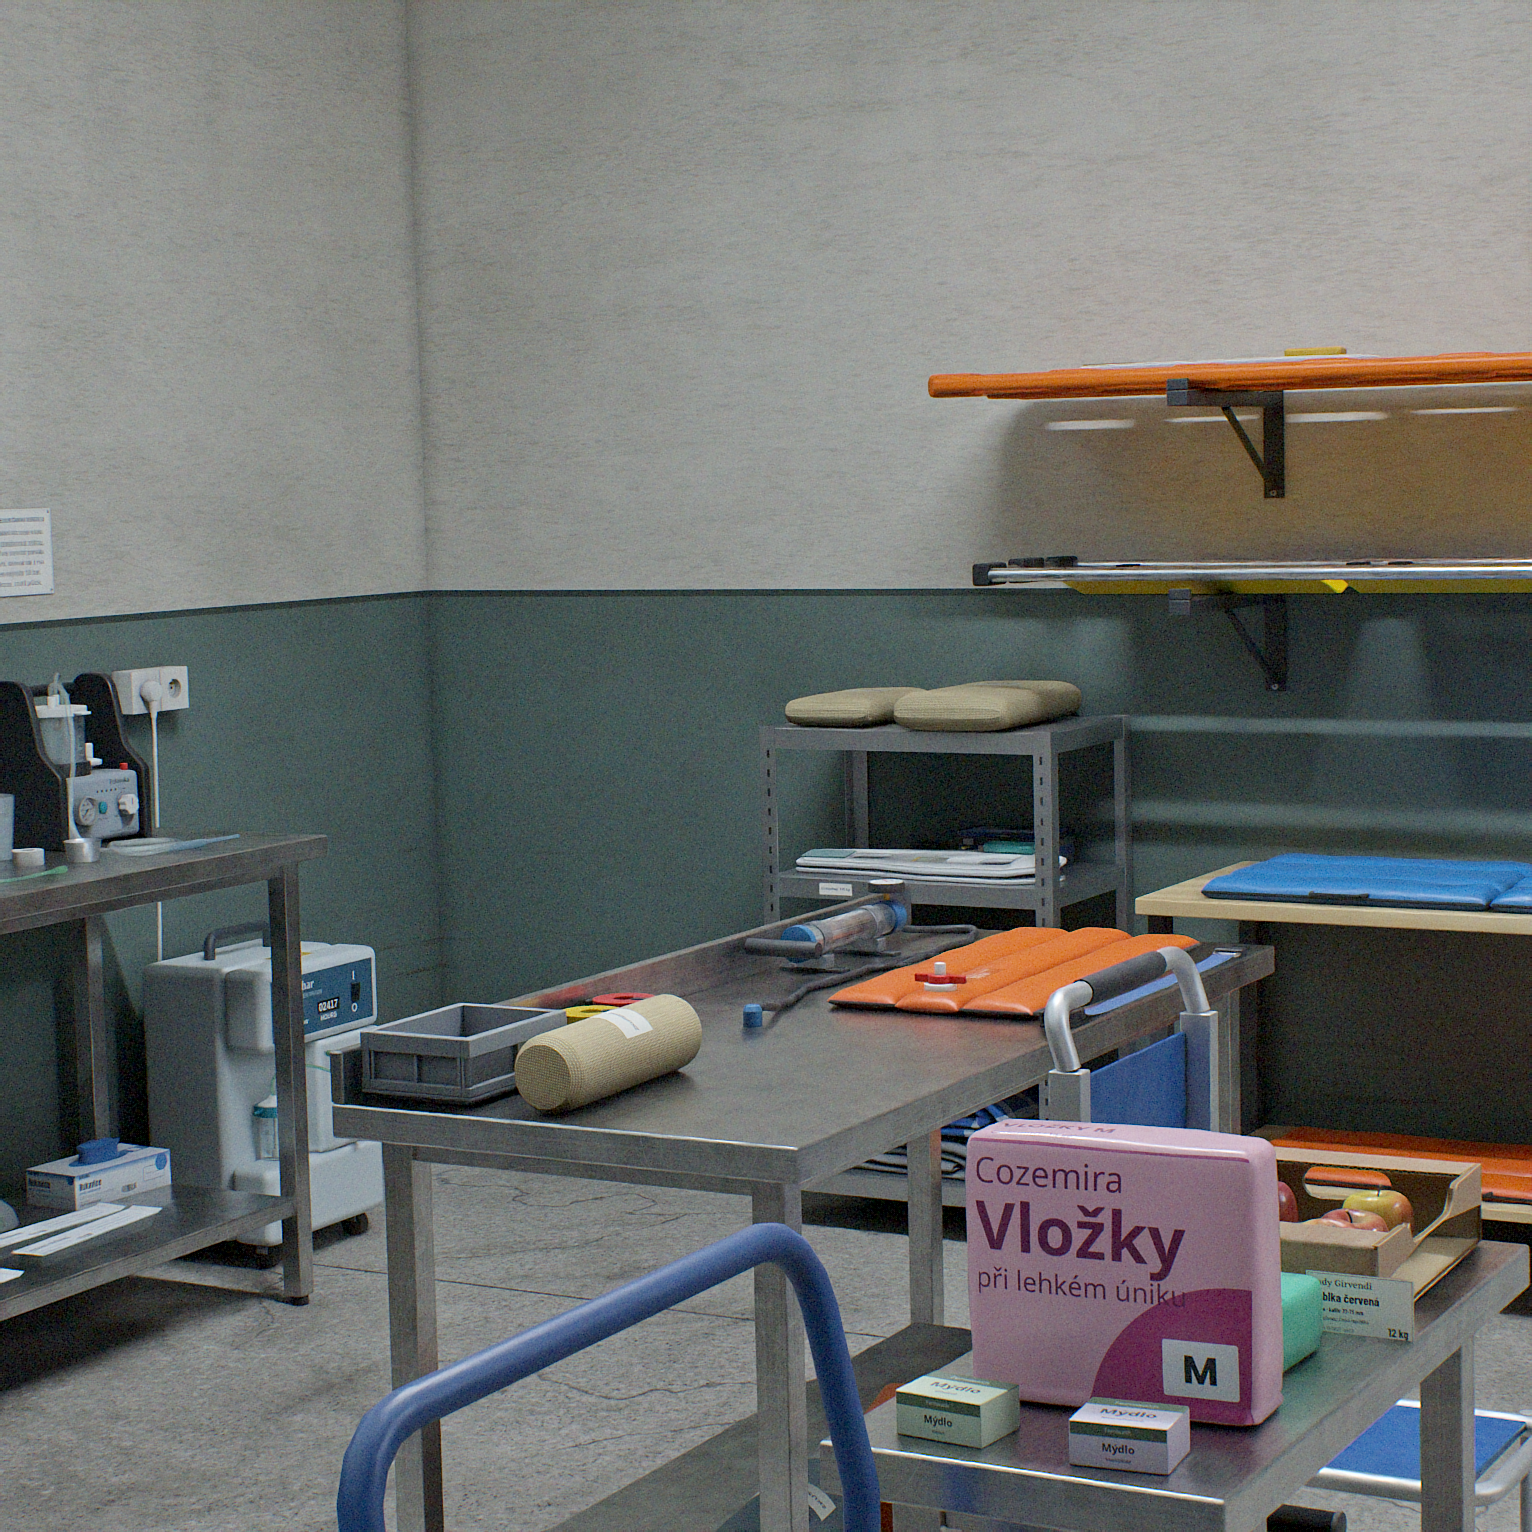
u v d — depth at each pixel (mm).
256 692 6382
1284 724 5955
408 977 6875
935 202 6206
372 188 6687
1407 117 5727
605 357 6616
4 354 5716
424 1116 3438
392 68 6739
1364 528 5841
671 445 6558
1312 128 5816
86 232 5901
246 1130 5961
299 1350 5376
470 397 6794
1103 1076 3242
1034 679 6201
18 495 5757
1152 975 3345
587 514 6676
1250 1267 2294
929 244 6221
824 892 6033
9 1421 5015
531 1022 3539
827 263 6337
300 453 6490
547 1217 6288
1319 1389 2406
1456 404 5734
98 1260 5216
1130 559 6076
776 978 4278
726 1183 3312
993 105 6125
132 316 6021
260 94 6347
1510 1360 5142
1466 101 5671
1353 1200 2775
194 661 6208
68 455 5873
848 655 6400
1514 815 5755
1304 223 5841
